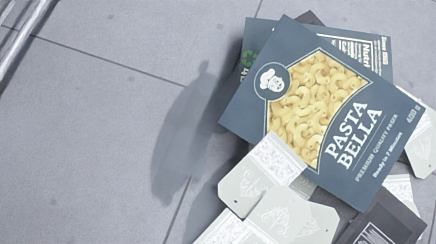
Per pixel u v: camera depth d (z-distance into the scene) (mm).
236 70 605
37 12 462
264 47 497
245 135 503
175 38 622
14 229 496
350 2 670
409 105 488
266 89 499
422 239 515
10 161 532
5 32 616
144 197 524
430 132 557
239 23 639
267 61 497
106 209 515
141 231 507
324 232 501
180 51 613
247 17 591
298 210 496
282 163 500
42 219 504
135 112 571
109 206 517
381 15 664
